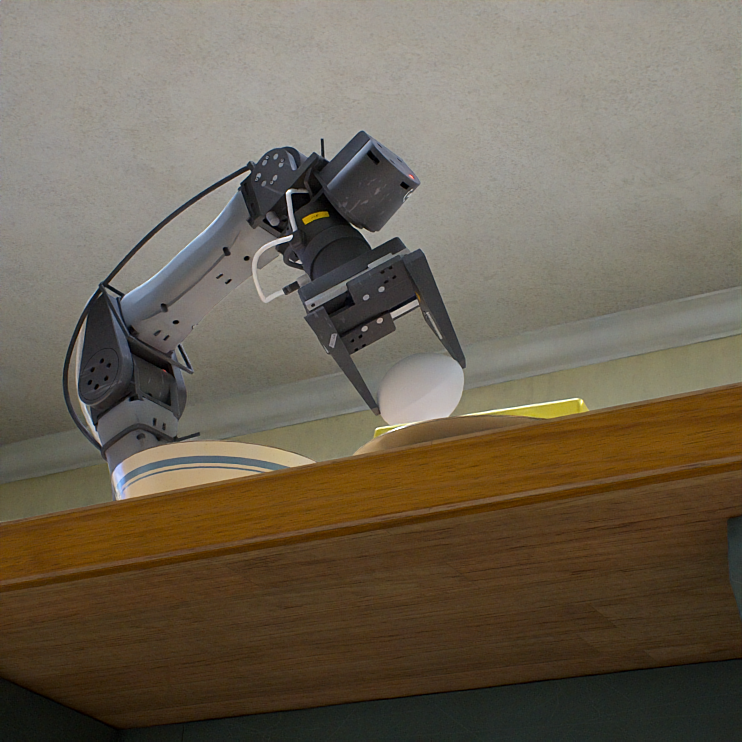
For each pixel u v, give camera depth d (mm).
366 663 1046
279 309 4178
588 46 3233
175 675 1086
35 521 960
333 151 3577
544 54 3261
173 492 920
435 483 838
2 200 3804
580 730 1031
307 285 1485
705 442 776
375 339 1515
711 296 4008
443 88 3369
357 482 862
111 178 3706
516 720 1054
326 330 1461
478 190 3679
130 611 982
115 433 1606
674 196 3664
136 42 3287
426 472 844
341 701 1118
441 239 3860
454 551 877
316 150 3576
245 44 3277
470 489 827
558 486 804
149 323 1655
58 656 1063
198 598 958
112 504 937
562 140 3504
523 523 841
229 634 1010
